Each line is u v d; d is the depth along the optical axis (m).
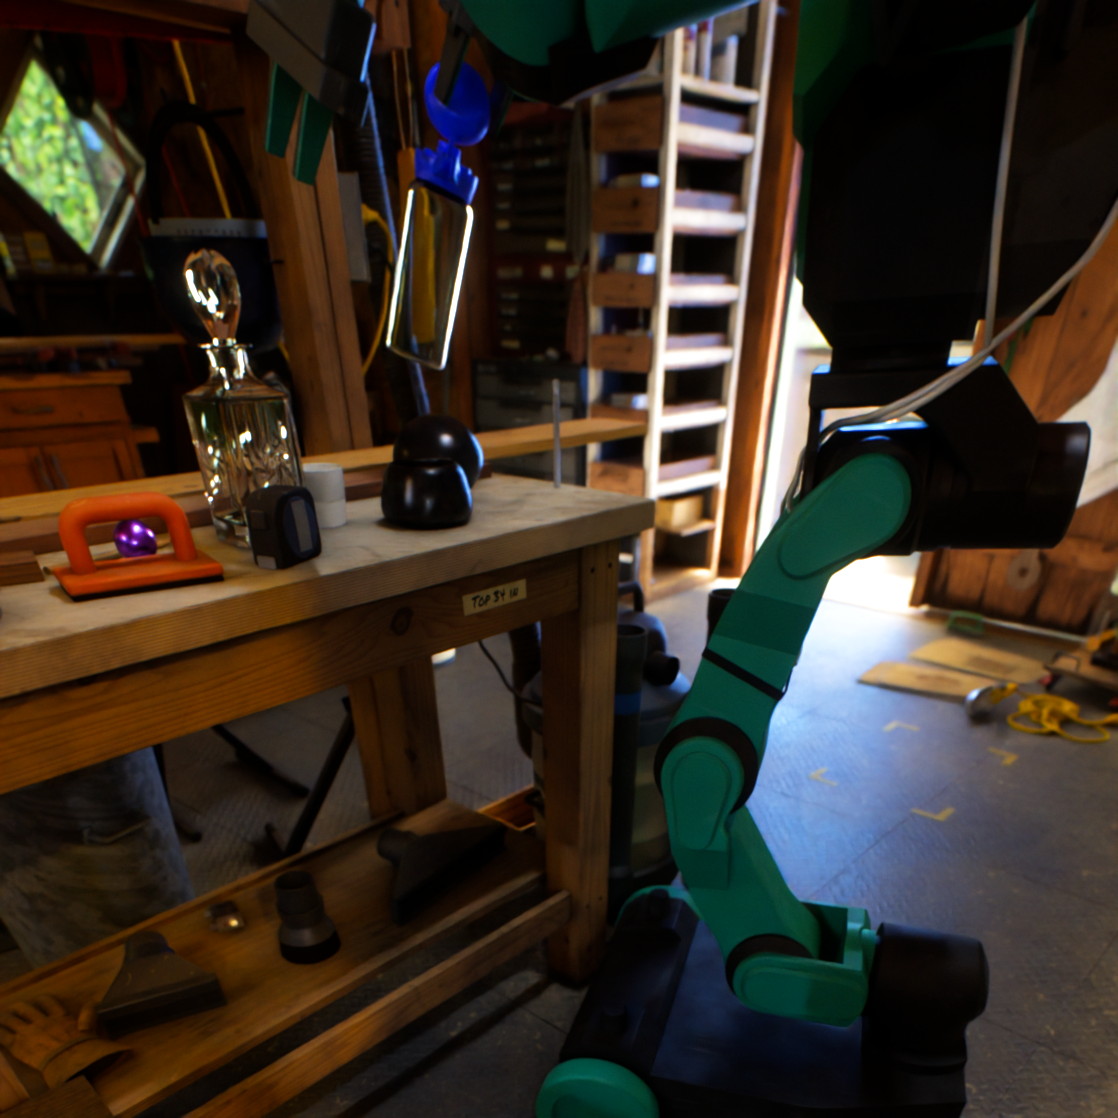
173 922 1.474
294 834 2.073
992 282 0.719
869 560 4.480
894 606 3.815
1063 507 0.846
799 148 3.180
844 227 0.724
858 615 3.726
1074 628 3.442
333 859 1.637
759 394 3.683
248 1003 1.308
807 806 2.353
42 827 1.423
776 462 3.881
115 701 0.818
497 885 1.567
